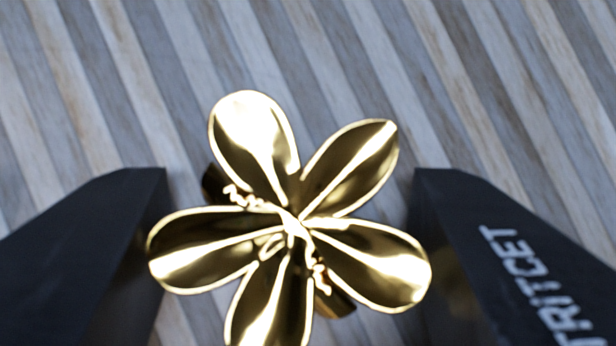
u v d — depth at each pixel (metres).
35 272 0.079
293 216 0.103
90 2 0.134
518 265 0.083
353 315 0.127
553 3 0.143
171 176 0.129
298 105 0.134
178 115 0.131
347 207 0.102
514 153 0.136
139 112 0.131
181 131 0.131
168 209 0.114
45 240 0.087
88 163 0.128
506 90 0.139
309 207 0.103
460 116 0.137
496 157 0.136
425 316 0.105
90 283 0.077
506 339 0.068
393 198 0.132
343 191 0.103
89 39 0.132
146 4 0.135
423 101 0.136
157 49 0.133
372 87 0.136
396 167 0.133
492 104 0.138
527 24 0.142
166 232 0.097
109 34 0.133
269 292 0.100
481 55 0.139
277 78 0.135
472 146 0.136
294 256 0.101
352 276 0.100
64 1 0.133
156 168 0.111
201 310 0.125
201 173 0.130
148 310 0.098
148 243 0.096
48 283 0.077
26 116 0.129
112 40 0.133
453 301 0.087
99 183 0.105
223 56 0.134
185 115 0.131
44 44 0.131
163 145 0.130
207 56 0.134
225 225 0.100
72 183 0.127
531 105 0.138
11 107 0.129
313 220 0.103
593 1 0.144
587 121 0.139
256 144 0.103
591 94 0.140
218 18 0.136
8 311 0.071
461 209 0.098
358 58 0.137
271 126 0.103
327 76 0.136
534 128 0.138
